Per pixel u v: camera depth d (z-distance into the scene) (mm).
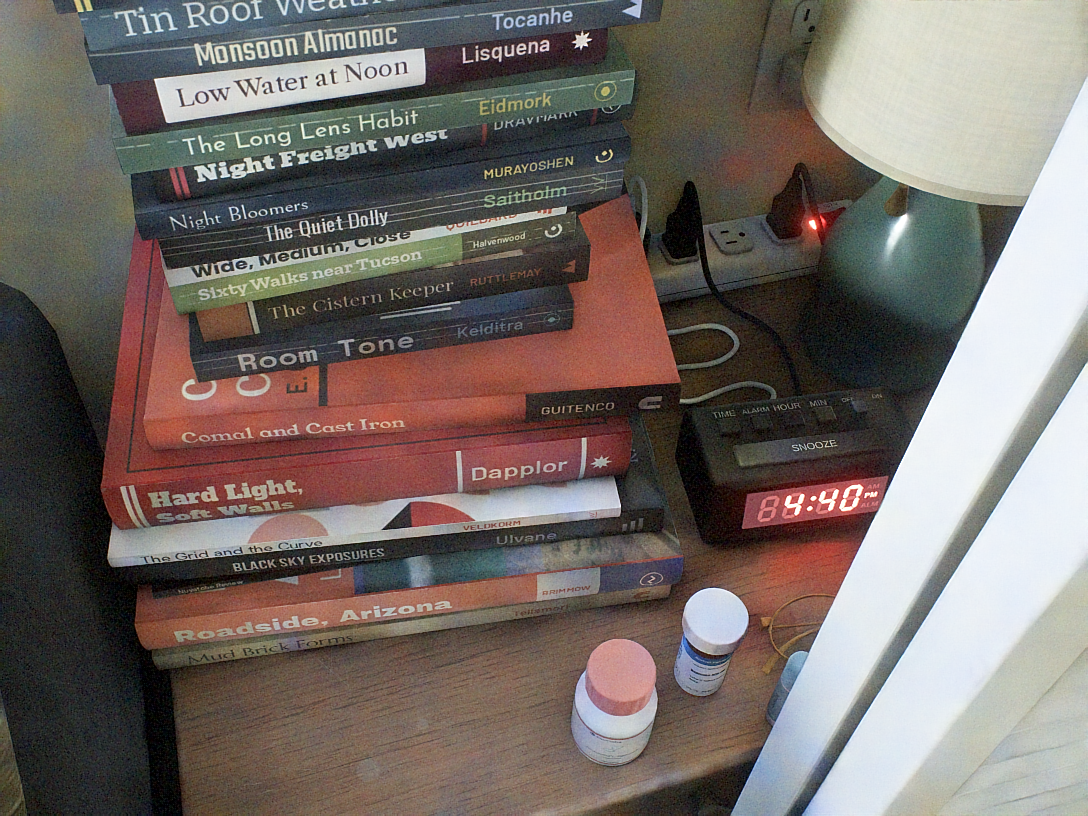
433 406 557
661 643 629
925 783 363
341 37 416
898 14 536
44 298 734
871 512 678
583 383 567
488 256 561
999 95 529
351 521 578
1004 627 283
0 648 469
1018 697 317
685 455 685
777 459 644
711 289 793
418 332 567
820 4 737
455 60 452
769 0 729
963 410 281
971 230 678
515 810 563
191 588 585
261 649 609
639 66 738
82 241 709
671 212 853
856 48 568
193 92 425
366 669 612
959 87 534
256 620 587
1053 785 429
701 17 723
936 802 387
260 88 433
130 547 563
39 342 608
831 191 891
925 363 749
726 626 557
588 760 582
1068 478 247
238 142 447
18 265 708
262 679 606
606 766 580
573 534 603
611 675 535
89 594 573
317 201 488
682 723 598
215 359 547
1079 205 226
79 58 616
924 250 675
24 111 629
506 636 629
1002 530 276
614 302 608
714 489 641
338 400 554
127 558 560
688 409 678
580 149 513
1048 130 539
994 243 807
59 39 604
